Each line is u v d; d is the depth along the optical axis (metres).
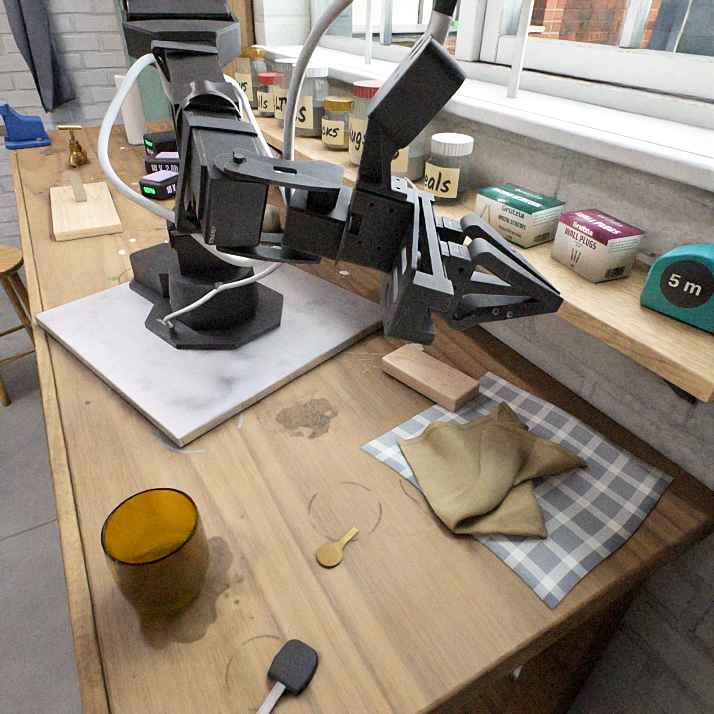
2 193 2.994
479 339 0.823
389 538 0.523
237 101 0.377
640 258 0.588
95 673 0.417
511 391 0.716
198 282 0.749
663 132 0.581
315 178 0.306
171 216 0.366
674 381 0.431
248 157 0.302
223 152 0.310
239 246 0.326
